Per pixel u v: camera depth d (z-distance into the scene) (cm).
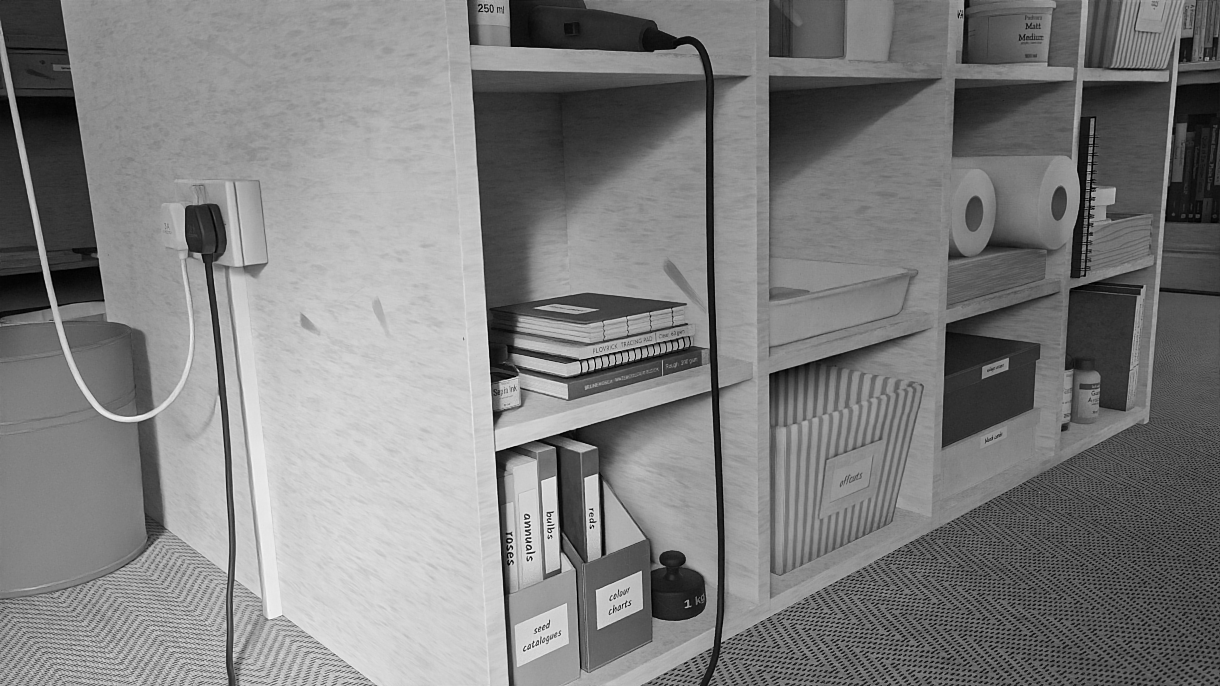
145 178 125.9
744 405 104.1
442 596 87.1
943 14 117.7
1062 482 149.4
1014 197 135.7
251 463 111.0
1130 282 173.7
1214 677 96.6
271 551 113.8
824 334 114.3
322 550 104.5
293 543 109.9
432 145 76.7
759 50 95.9
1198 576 117.7
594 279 118.6
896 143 124.9
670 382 94.7
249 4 96.0
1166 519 134.5
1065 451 155.3
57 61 305.8
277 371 105.5
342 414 95.8
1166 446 164.1
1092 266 153.8
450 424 81.4
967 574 120.0
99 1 127.4
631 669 95.3
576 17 95.9
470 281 77.0
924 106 121.3
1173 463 156.0
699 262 105.5
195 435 128.0
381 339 87.7
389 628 95.8
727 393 105.6
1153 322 172.6
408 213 80.9
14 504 120.0
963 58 153.0
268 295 104.0
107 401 125.7
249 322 108.6
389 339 86.6
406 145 79.4
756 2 94.7
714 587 111.9
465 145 75.1
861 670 99.6
